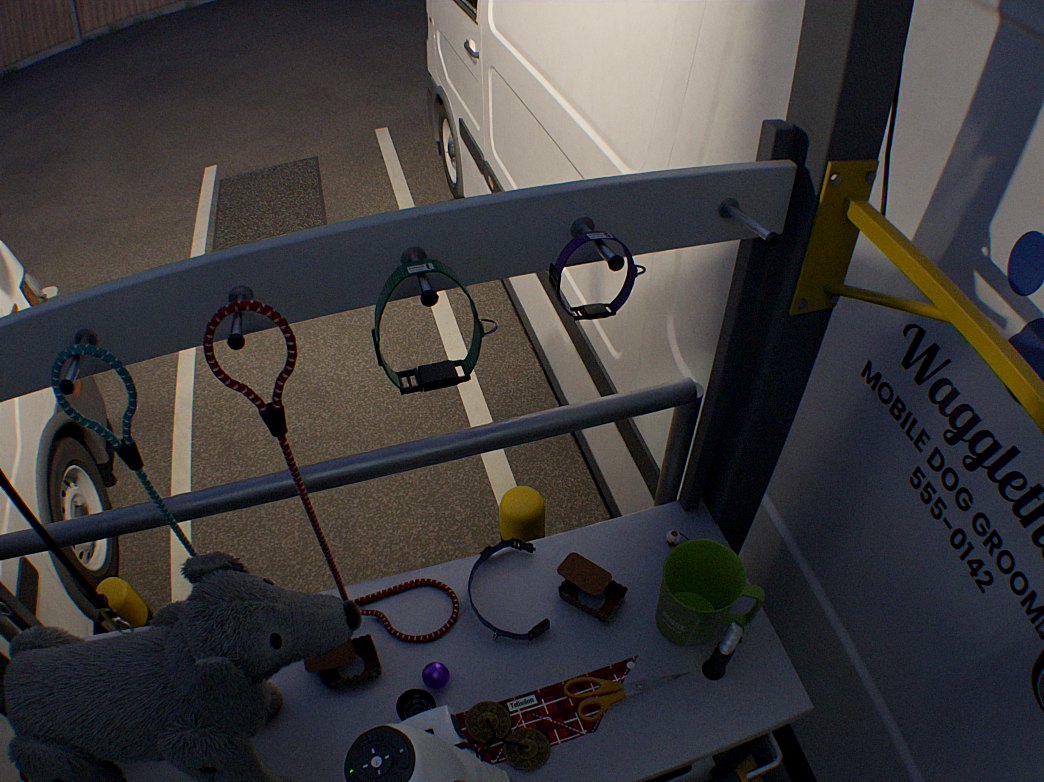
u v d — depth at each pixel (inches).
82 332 24.56
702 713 40.15
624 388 86.80
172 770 36.16
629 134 69.26
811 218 31.37
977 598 34.86
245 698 24.86
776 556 57.98
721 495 47.97
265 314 25.39
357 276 27.65
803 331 37.14
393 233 26.78
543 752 38.42
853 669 48.30
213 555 27.83
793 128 29.51
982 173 30.90
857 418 44.45
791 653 57.90
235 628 25.19
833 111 27.28
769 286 36.46
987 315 32.61
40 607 71.82
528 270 30.14
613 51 69.05
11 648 28.49
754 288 36.19
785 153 30.32
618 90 69.72
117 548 104.86
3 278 77.09
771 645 43.13
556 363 115.37
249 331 27.72
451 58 143.68
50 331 24.00
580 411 42.72
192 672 23.90
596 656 43.01
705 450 45.59
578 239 27.81
